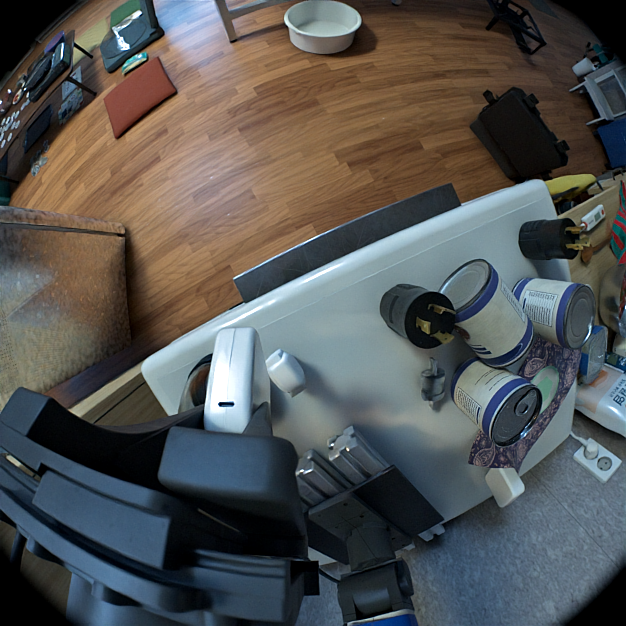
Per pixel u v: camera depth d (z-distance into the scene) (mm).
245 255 1096
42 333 536
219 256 1091
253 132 984
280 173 1032
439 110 978
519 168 879
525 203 255
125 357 1161
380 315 275
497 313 202
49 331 570
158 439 75
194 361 277
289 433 300
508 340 209
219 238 1075
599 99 665
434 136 1010
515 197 255
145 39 715
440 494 340
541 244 225
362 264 266
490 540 306
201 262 1092
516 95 573
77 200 972
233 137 983
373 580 174
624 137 660
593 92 663
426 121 993
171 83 858
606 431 312
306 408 293
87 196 975
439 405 302
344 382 289
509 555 251
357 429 302
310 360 282
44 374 530
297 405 292
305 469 272
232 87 920
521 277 274
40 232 492
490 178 1056
